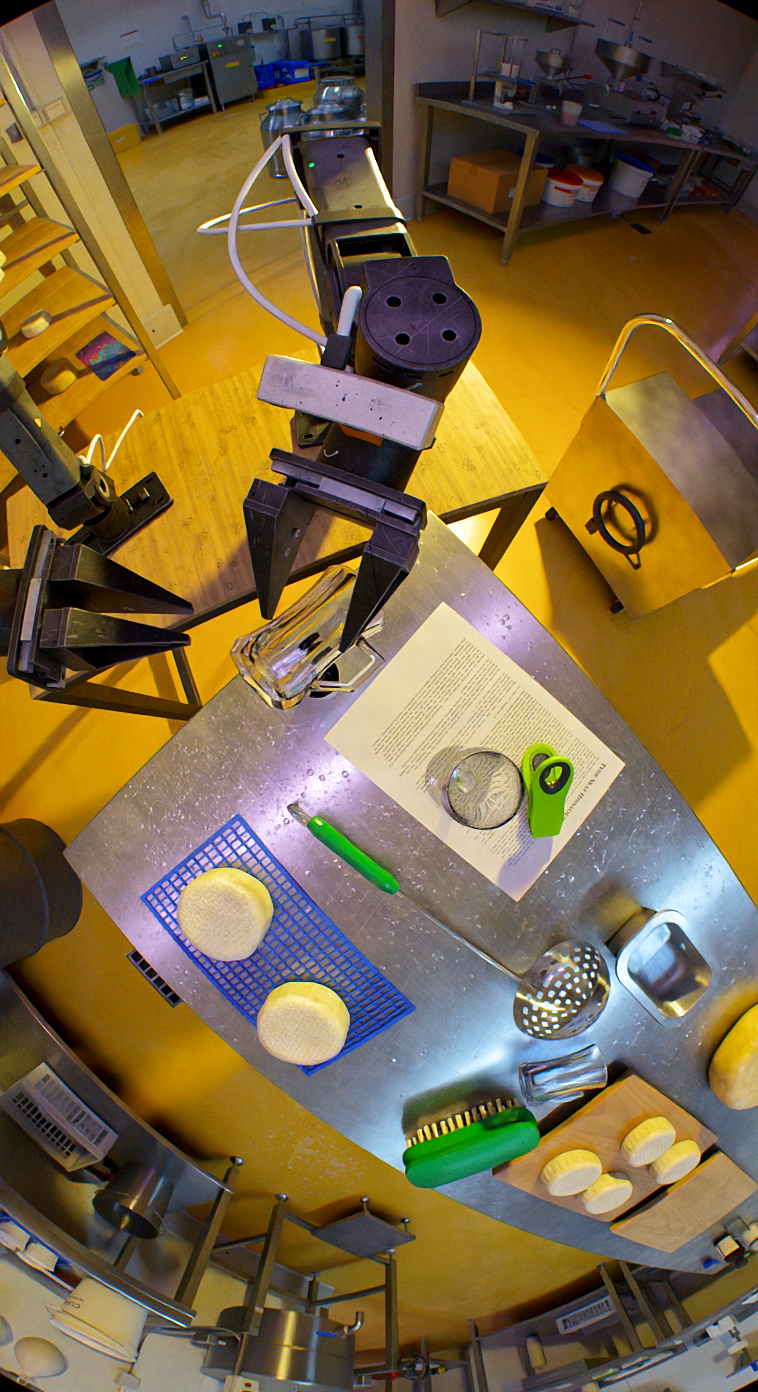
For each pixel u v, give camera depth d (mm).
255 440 625
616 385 1536
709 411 1180
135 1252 786
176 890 503
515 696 527
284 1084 479
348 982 496
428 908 505
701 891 503
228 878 460
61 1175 929
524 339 1555
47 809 1373
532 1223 441
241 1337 403
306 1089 479
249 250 1630
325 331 429
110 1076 1268
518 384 1527
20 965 1310
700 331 1596
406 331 177
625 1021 487
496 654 532
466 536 1461
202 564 606
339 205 217
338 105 1116
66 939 1327
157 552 608
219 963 497
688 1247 400
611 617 1437
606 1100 445
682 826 512
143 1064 1280
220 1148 1241
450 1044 487
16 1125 983
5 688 1414
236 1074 1285
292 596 1441
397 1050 486
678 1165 388
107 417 1521
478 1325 1020
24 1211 427
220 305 1581
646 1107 441
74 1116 979
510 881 507
